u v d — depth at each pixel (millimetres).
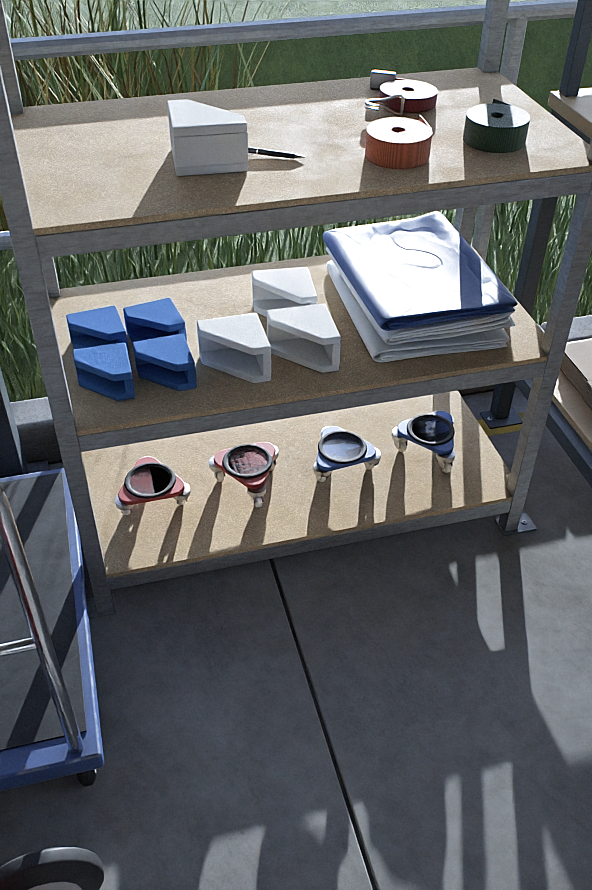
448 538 2070
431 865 1505
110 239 1334
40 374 2358
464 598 1937
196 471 2063
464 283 1765
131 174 1433
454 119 1616
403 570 1996
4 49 1547
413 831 1549
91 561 1785
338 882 1483
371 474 2059
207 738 1681
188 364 1613
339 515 1959
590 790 1608
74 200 1362
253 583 1965
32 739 1494
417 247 1879
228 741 1676
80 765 1481
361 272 1784
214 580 1971
